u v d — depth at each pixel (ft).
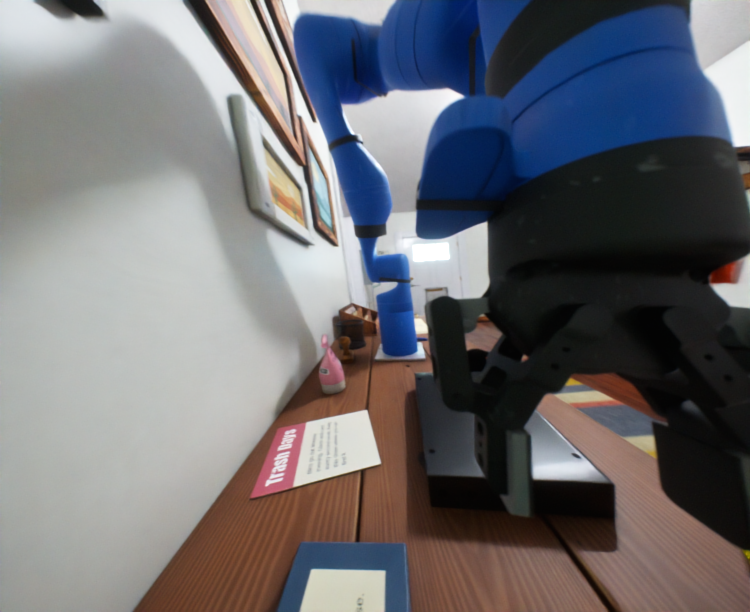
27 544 0.295
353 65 0.857
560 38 0.262
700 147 0.188
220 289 0.719
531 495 0.228
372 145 5.382
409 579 0.404
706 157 0.186
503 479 0.245
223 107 0.865
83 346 0.375
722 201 0.179
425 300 11.169
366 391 1.124
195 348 0.595
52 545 0.315
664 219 0.183
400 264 1.482
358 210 1.235
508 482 0.242
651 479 0.556
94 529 0.360
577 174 0.223
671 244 0.182
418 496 0.558
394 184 7.613
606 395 4.069
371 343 2.028
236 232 0.845
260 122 1.052
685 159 0.188
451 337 0.264
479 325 10.619
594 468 0.507
